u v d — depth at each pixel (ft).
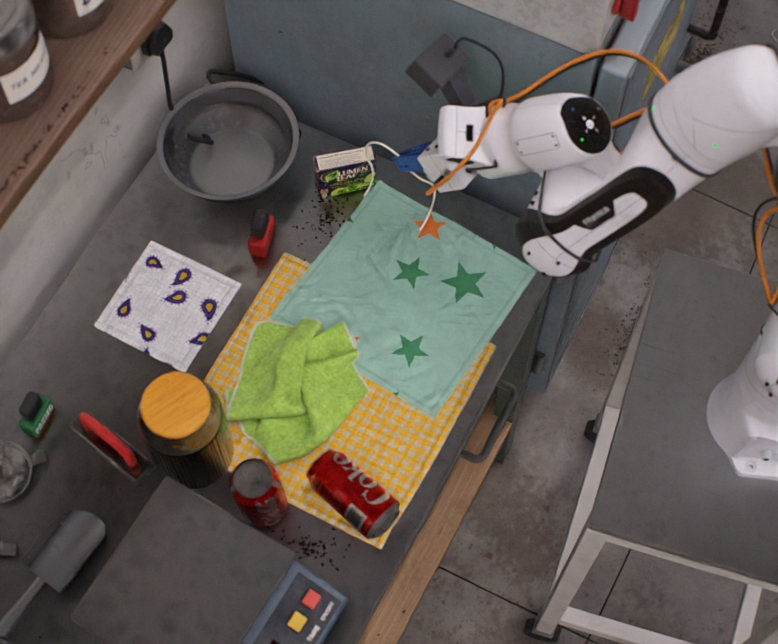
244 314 5.618
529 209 4.716
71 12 4.138
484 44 5.143
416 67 4.756
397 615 6.986
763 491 5.497
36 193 5.306
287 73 6.083
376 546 5.138
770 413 5.182
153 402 4.836
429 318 5.599
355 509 5.017
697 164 4.105
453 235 5.793
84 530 5.162
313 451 5.324
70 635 4.961
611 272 8.790
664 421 5.653
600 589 7.776
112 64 4.203
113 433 5.285
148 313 5.617
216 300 5.646
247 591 4.777
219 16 6.214
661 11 5.057
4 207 3.948
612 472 5.545
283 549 4.853
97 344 5.552
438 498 7.297
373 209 5.856
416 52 5.425
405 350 5.530
